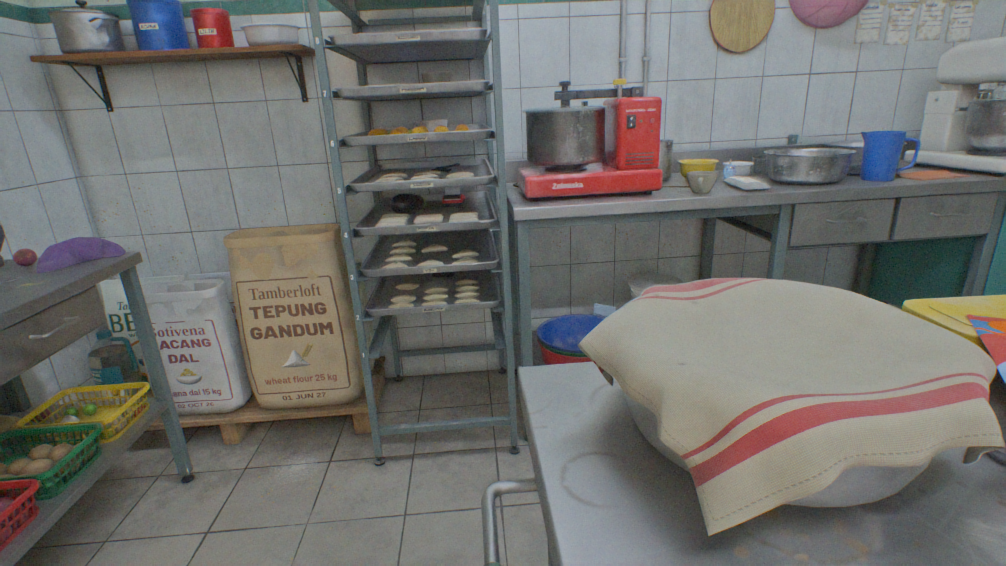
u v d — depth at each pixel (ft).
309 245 5.964
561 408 1.945
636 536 1.359
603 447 1.714
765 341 1.710
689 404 1.299
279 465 6.192
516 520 5.195
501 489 2.007
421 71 6.738
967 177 5.861
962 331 1.888
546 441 1.759
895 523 1.359
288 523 5.303
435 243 6.683
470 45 5.235
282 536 5.143
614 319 1.757
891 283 7.511
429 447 6.384
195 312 6.157
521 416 6.923
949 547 1.281
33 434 4.754
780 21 6.846
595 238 7.614
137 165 6.861
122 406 5.049
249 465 6.219
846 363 1.522
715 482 1.245
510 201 5.808
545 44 6.738
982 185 5.671
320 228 6.467
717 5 6.668
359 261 7.051
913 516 1.378
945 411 1.192
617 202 5.455
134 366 6.519
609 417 1.875
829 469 1.133
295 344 6.312
